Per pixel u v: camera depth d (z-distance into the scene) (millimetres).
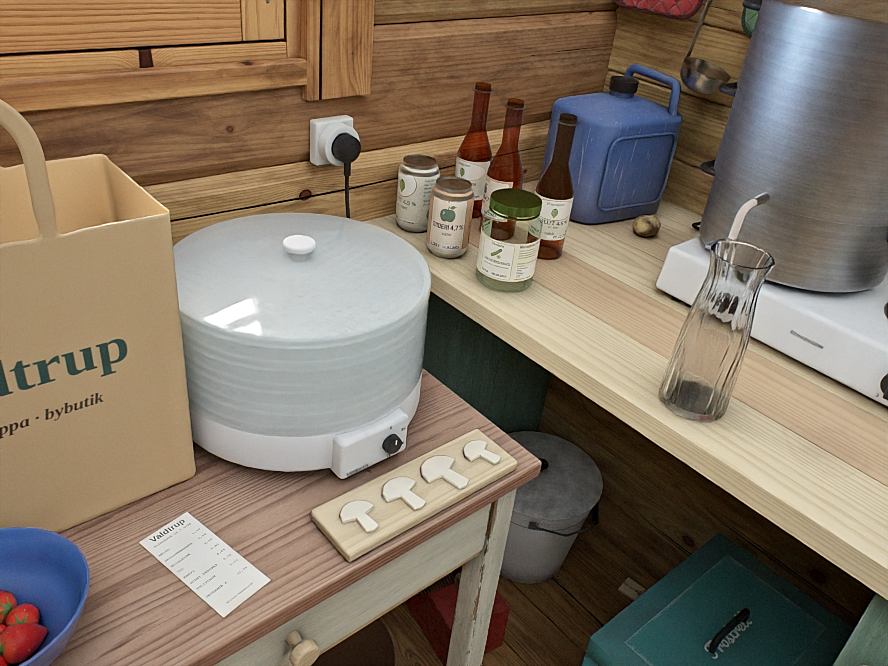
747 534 1581
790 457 848
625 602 1759
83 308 720
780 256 1006
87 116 916
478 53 1279
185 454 885
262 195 1127
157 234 734
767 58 948
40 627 698
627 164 1315
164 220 731
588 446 1873
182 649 721
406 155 1282
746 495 818
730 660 1266
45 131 893
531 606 1723
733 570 1434
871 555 733
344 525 851
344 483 928
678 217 1431
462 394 1680
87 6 861
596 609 1734
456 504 917
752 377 981
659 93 1450
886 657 786
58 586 737
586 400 1834
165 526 843
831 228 967
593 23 1435
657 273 1216
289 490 909
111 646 717
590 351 995
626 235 1334
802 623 1346
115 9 881
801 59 904
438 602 1561
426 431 1028
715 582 1405
